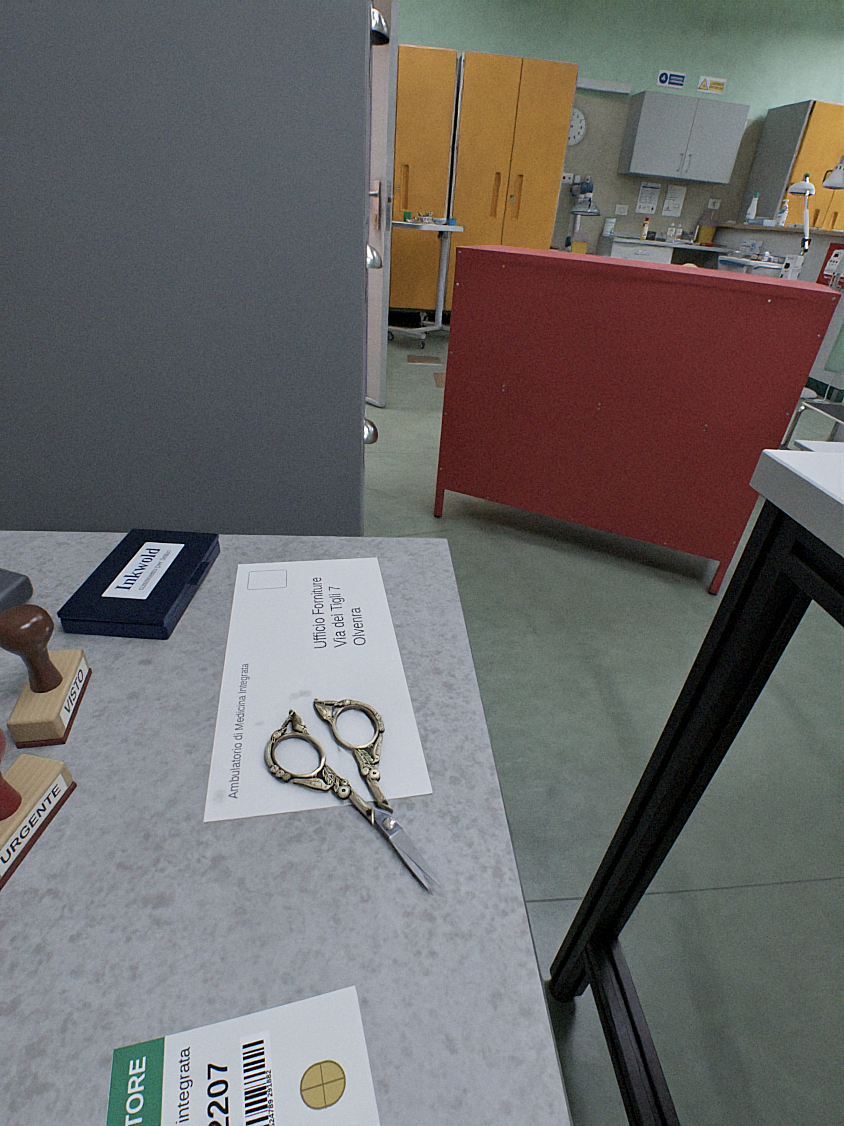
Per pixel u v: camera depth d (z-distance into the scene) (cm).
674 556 195.8
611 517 178.4
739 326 139.3
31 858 23.4
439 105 424.3
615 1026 61.0
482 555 187.8
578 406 166.4
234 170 65.2
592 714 130.8
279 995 20.0
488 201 463.3
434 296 501.8
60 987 19.5
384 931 22.1
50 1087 17.1
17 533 45.3
